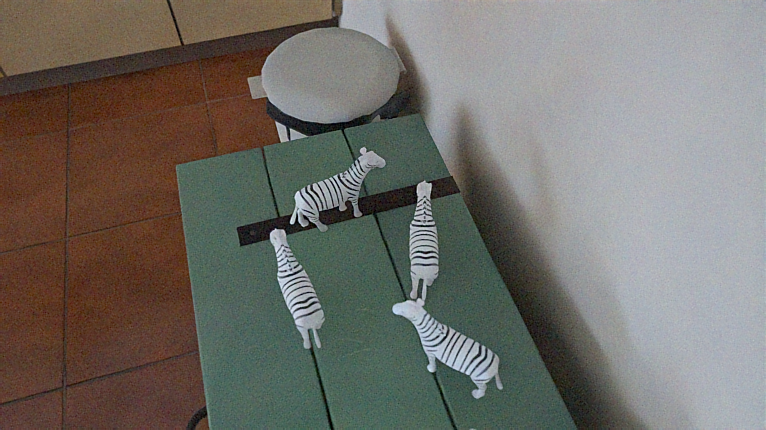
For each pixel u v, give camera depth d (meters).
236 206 0.802
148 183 1.467
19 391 1.147
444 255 0.757
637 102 0.523
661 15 0.469
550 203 0.732
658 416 0.611
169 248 1.351
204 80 1.704
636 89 0.520
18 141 1.549
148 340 1.213
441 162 0.854
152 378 1.165
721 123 0.436
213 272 0.738
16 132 1.570
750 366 0.466
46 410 1.125
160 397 1.142
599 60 0.563
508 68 0.756
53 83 1.674
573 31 0.594
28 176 1.477
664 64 0.479
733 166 0.434
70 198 1.436
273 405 0.638
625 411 0.675
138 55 1.686
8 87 1.642
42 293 1.277
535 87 0.699
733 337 0.477
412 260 0.672
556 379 0.845
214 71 1.728
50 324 1.233
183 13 1.557
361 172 0.727
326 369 0.663
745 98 0.409
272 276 0.736
